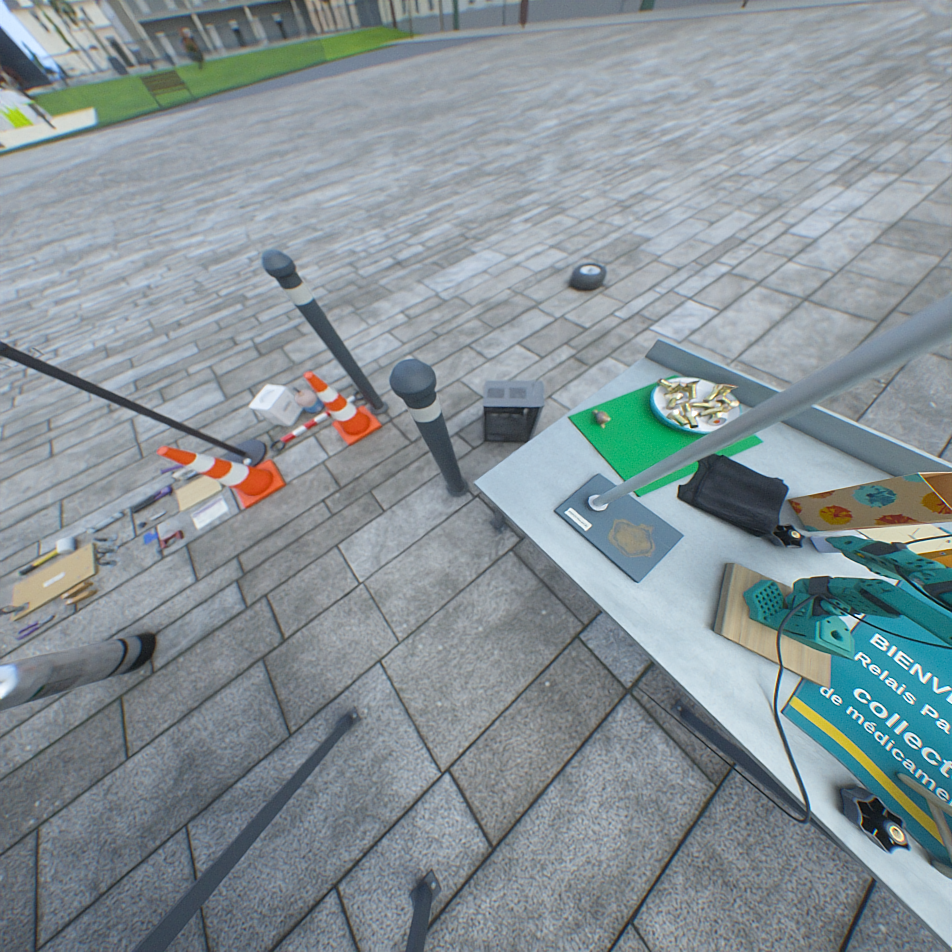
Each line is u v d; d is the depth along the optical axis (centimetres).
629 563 45.0
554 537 49.3
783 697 36.2
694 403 56.9
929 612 25.1
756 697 36.4
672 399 58.1
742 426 20.4
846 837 30.2
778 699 36.1
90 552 138.7
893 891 28.3
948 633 23.2
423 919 70.1
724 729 36.2
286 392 164.3
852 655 31.3
